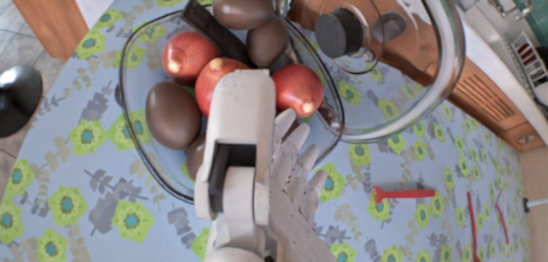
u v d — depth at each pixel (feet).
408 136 1.258
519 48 2.143
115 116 0.798
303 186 0.532
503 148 1.832
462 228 1.157
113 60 0.875
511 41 2.474
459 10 1.454
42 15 1.827
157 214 0.726
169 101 0.656
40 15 1.825
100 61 0.853
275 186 0.307
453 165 1.333
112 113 0.798
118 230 0.660
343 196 0.972
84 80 0.801
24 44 2.871
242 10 0.752
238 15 0.765
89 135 0.738
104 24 0.921
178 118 0.655
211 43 0.780
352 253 0.883
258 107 0.190
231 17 0.773
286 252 0.224
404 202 1.069
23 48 2.843
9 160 2.241
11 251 0.470
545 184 2.074
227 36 0.895
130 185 0.731
